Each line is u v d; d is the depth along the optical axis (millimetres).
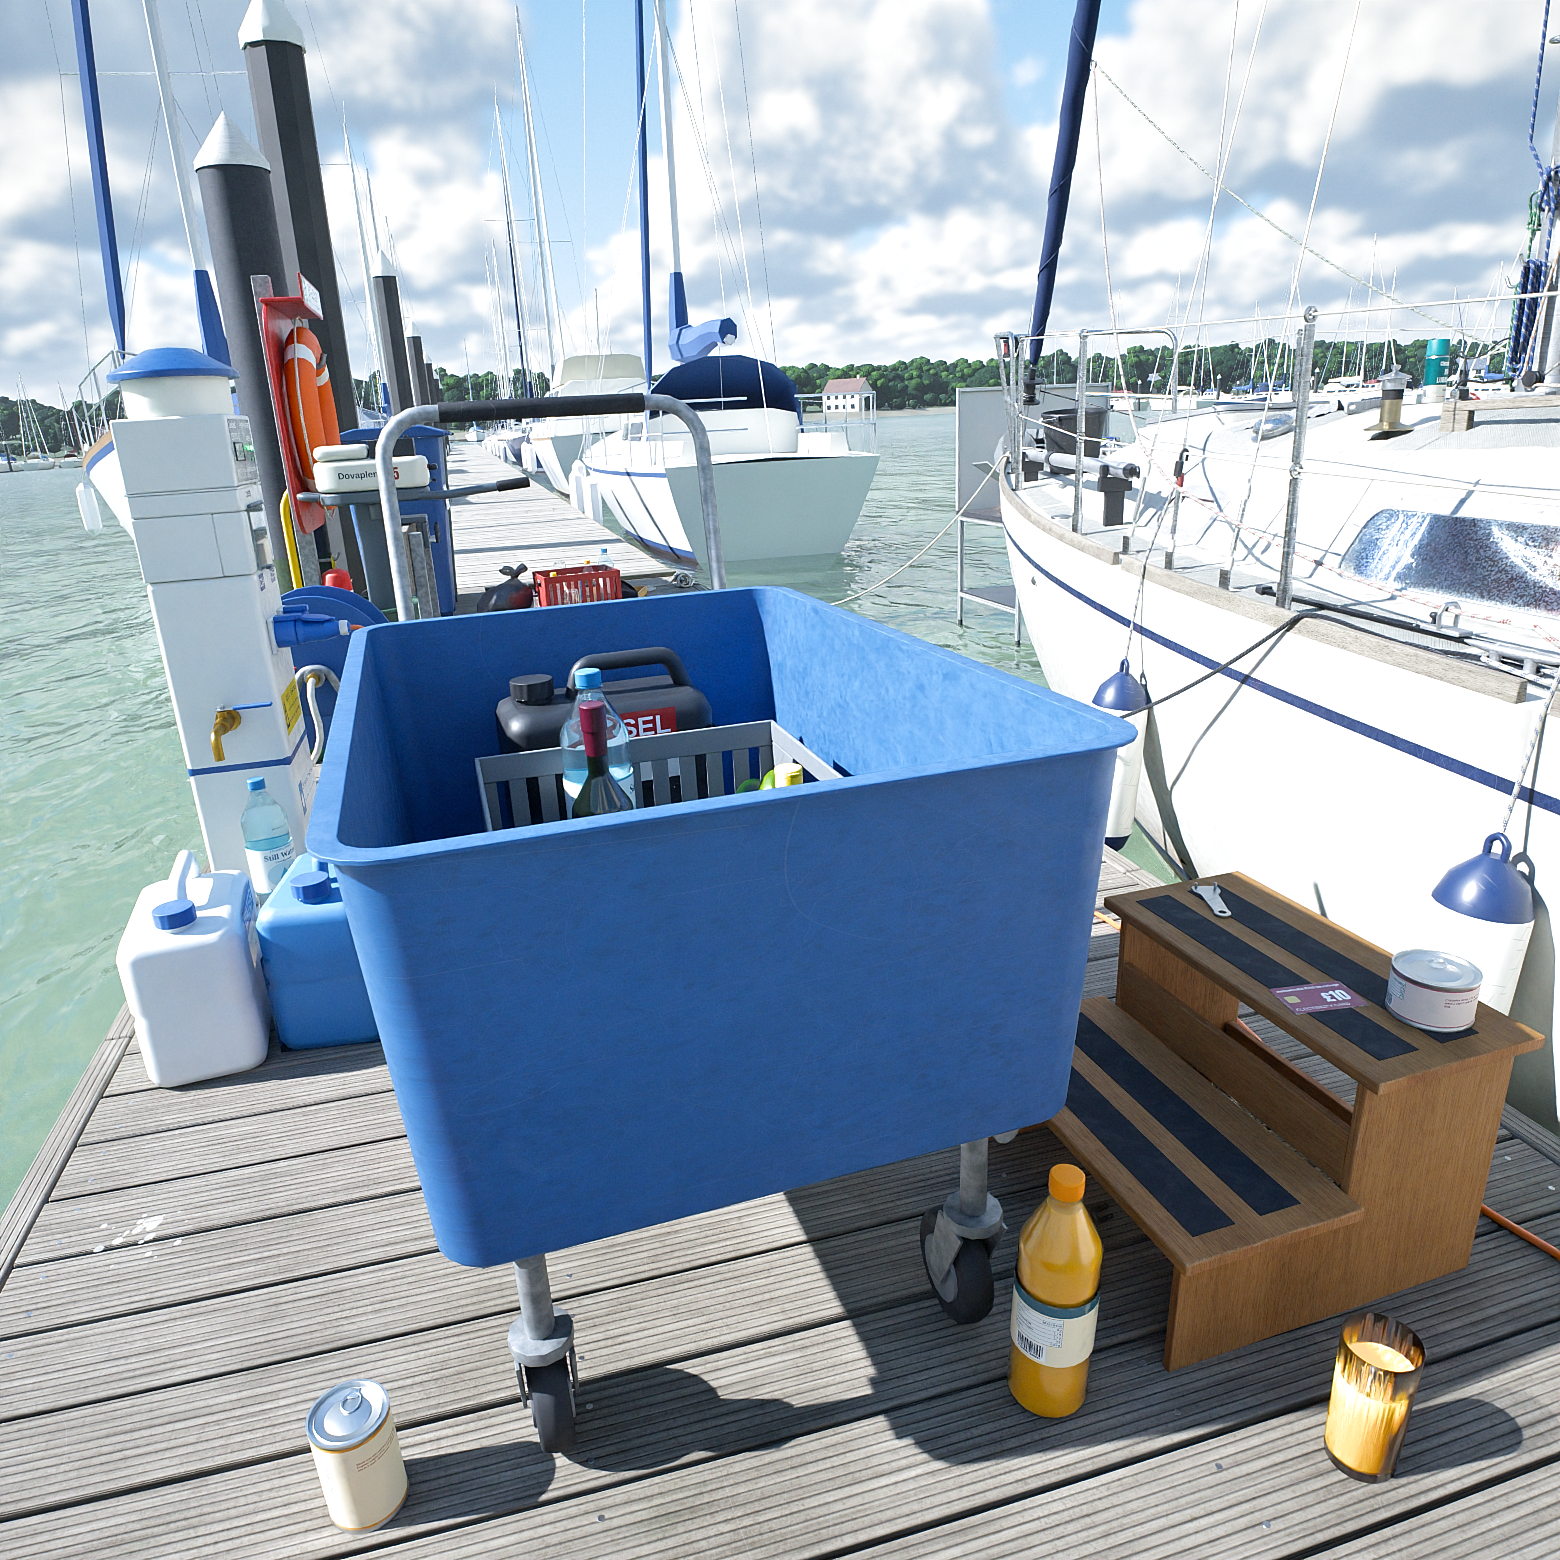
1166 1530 928
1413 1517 938
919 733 1239
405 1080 777
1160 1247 1042
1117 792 2854
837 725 1482
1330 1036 1089
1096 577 3067
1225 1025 1517
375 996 754
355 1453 933
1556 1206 1271
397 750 1567
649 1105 836
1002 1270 1229
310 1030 1727
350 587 4192
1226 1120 1206
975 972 893
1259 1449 997
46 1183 1448
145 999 1592
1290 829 2285
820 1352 1134
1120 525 3509
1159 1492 963
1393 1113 1066
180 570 2047
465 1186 810
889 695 1309
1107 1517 943
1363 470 2624
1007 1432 1031
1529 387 2825
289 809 2237
